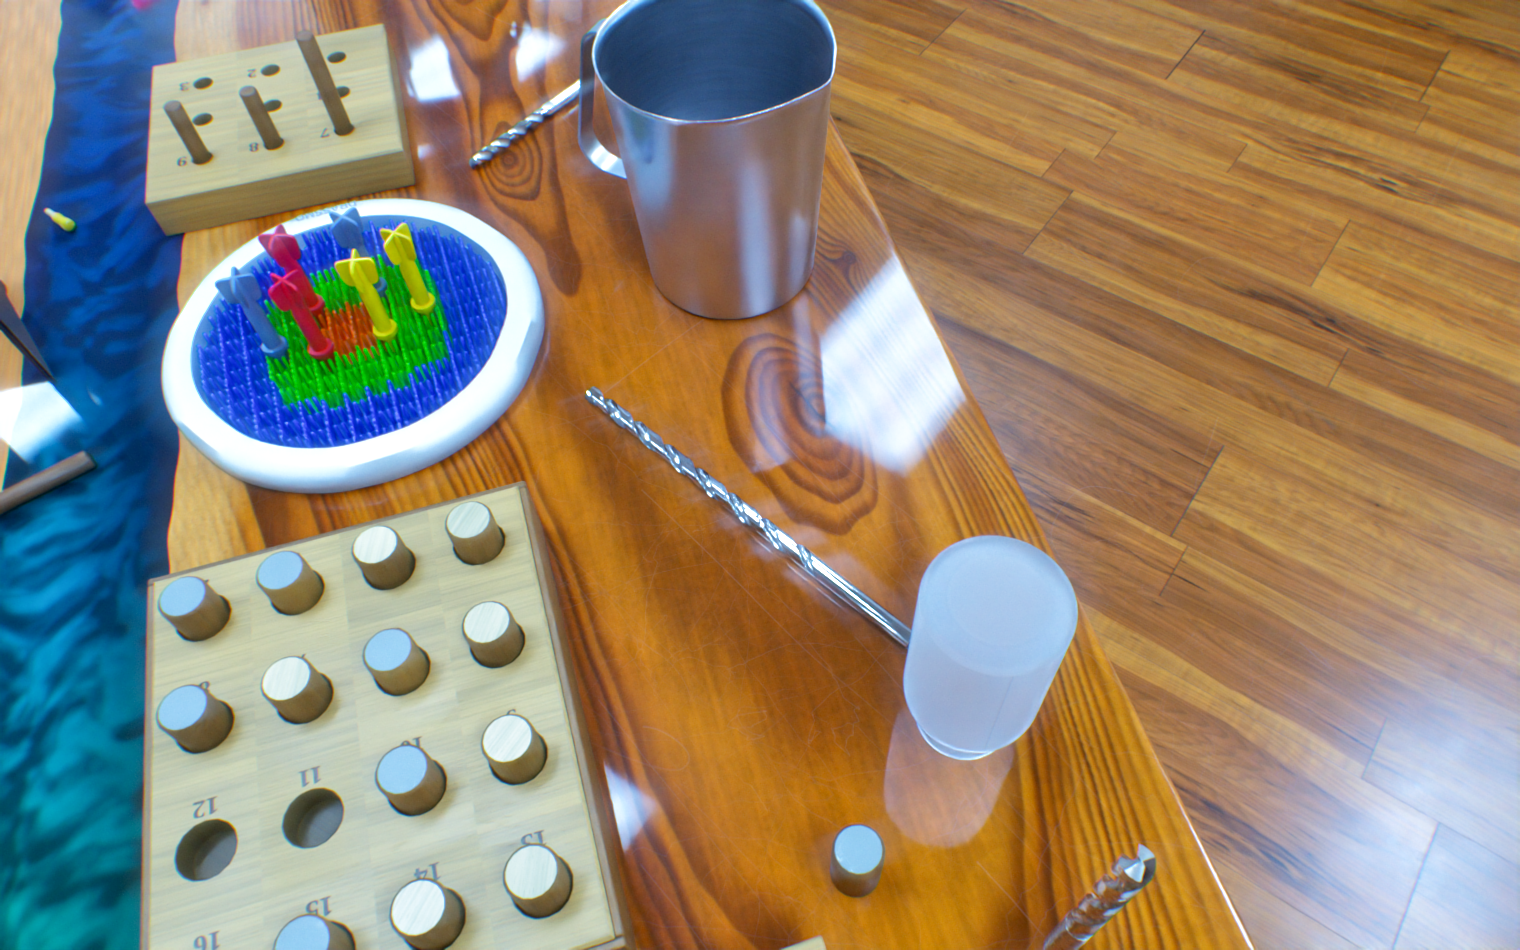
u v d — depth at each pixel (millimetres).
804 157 634
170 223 785
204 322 721
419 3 953
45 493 668
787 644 595
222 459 656
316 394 692
